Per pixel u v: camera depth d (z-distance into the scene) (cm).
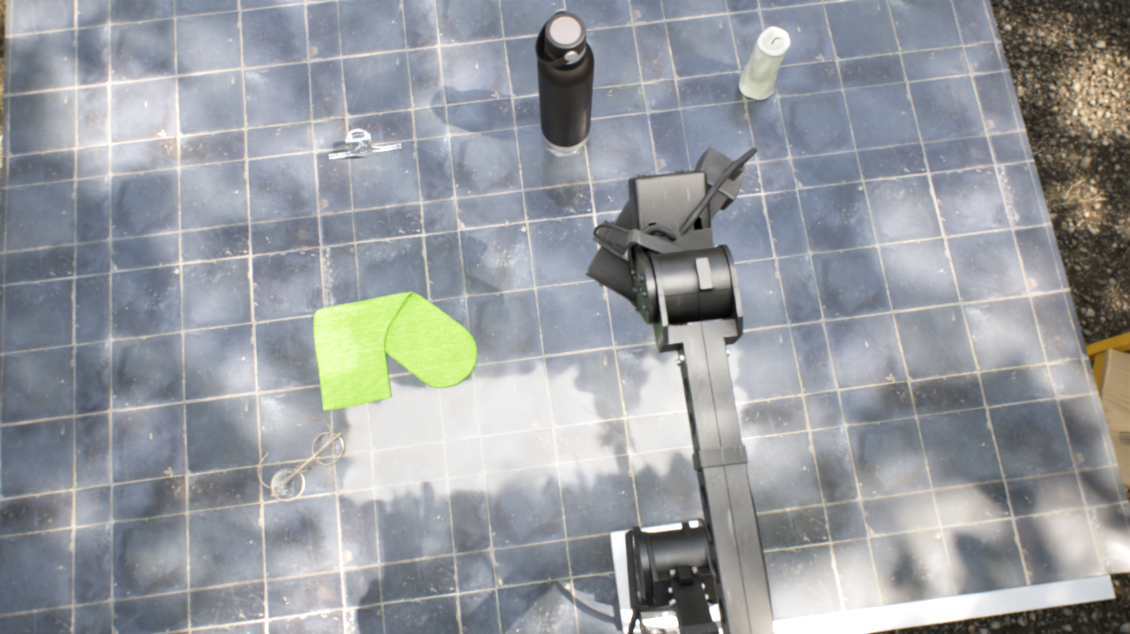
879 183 122.5
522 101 125.2
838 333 117.3
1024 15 218.2
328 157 123.0
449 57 126.8
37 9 128.3
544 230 120.5
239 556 109.9
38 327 116.8
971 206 121.8
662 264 63.0
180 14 128.2
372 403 114.7
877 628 108.6
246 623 108.0
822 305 118.2
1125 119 211.7
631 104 125.2
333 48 127.0
